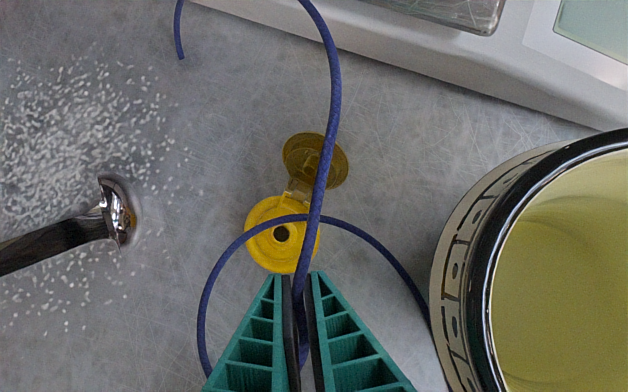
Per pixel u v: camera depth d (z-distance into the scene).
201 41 0.283
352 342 0.125
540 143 0.242
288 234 0.255
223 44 0.281
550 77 0.214
